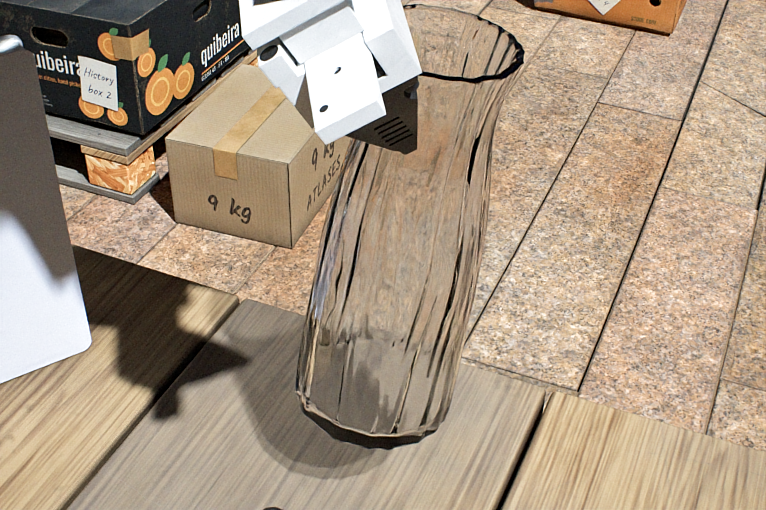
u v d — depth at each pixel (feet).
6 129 1.761
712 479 1.863
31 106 1.767
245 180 6.346
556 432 1.959
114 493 1.822
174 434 1.942
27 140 1.797
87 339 2.110
